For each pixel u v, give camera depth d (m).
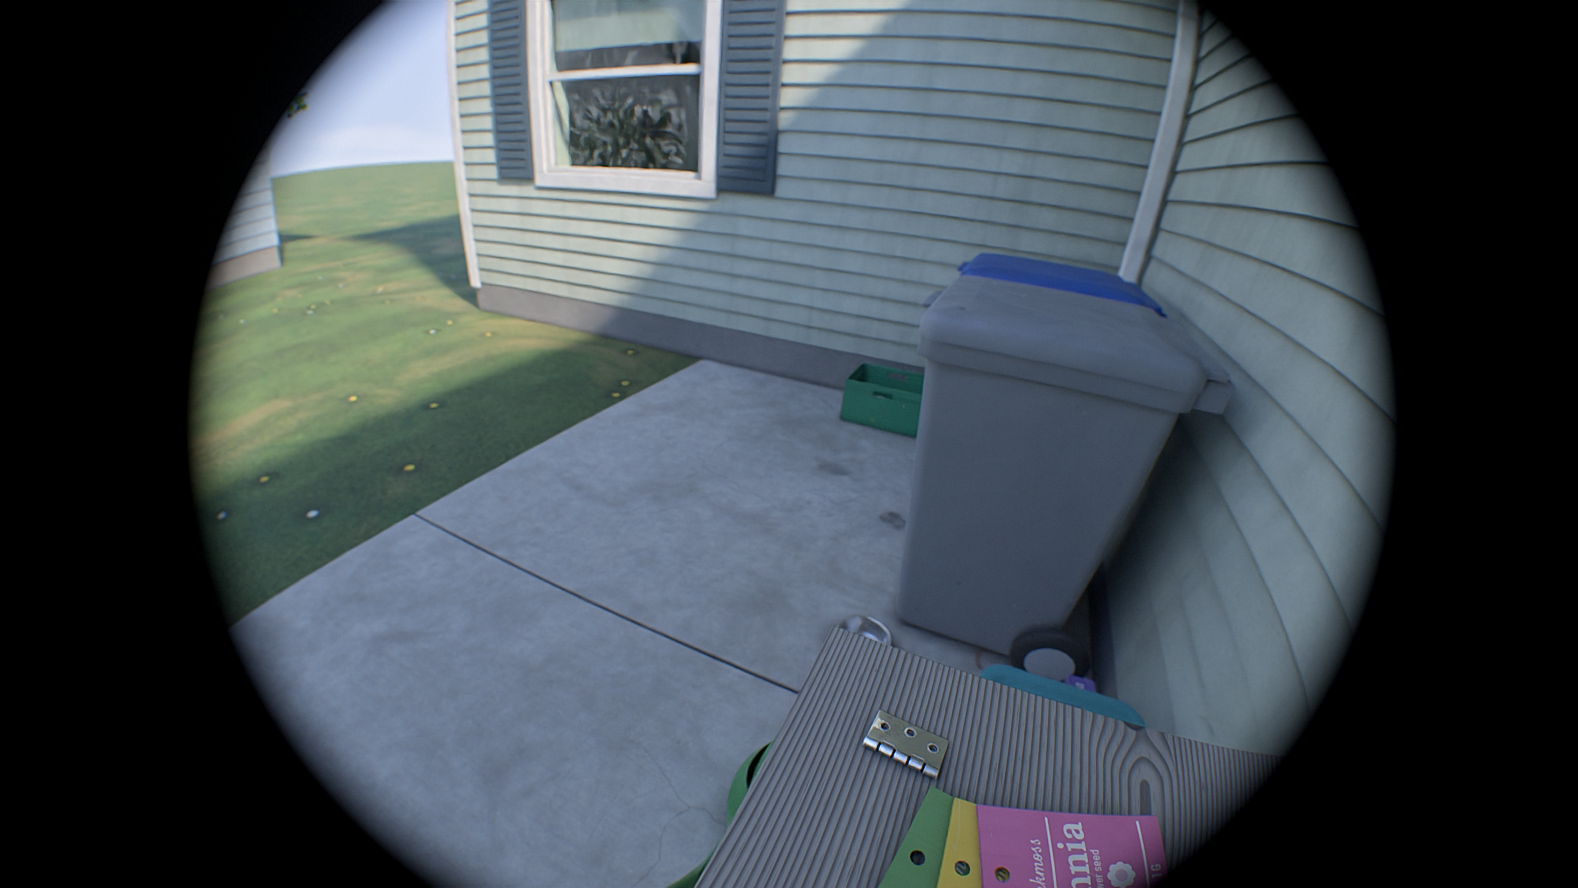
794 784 0.300
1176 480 1.216
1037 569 1.209
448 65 3.135
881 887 0.243
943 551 1.296
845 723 0.340
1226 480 0.964
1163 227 1.861
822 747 0.324
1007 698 0.363
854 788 0.300
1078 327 0.980
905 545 1.352
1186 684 0.876
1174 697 0.894
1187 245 1.559
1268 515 0.786
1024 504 1.145
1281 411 0.829
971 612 1.353
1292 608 0.638
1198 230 1.456
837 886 0.248
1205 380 0.884
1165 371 0.888
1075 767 0.314
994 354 1.006
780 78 2.420
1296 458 0.742
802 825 0.278
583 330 3.651
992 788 0.302
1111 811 0.285
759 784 0.299
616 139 4.310
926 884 0.245
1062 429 1.032
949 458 1.167
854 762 0.315
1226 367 1.101
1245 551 0.832
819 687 0.365
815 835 0.273
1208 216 1.400
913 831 0.271
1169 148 1.807
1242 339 1.038
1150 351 0.905
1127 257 2.036
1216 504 0.991
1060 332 0.959
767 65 2.406
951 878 0.245
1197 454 1.154
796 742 0.326
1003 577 1.259
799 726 0.336
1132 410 0.958
